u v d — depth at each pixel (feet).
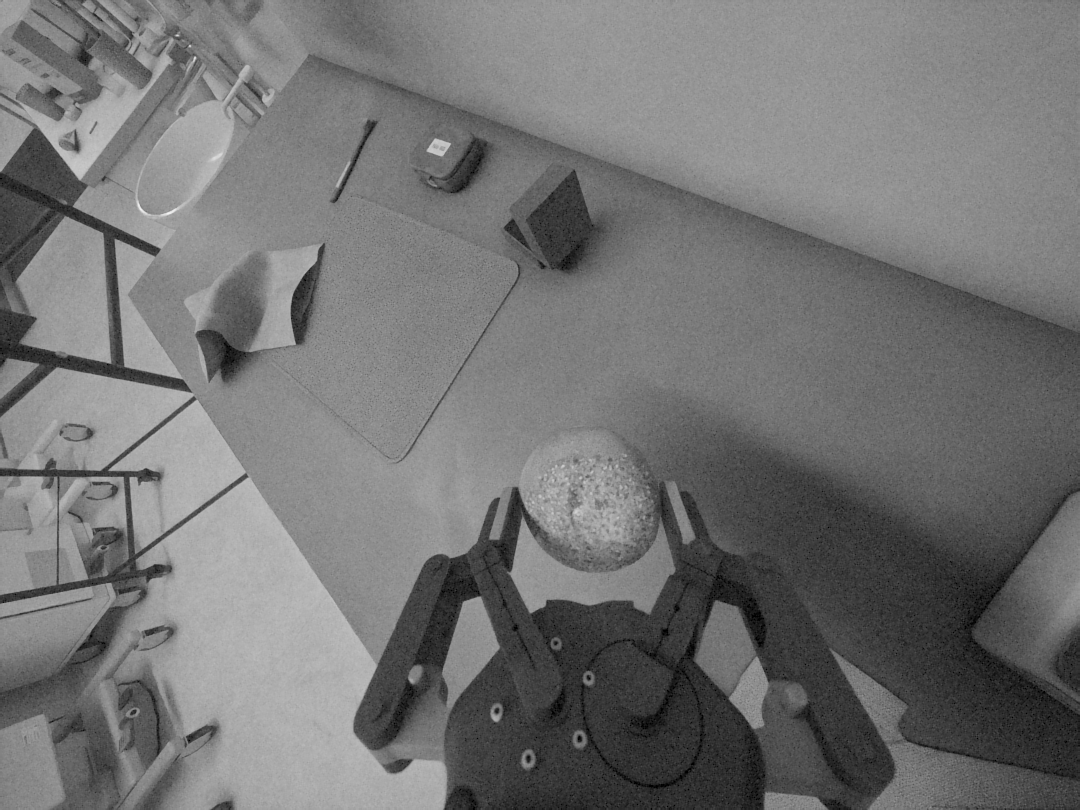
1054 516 0.711
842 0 0.582
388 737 0.313
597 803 0.252
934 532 0.773
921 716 0.714
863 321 0.907
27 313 8.372
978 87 0.569
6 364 8.076
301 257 1.623
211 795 3.968
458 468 1.159
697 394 0.988
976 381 0.811
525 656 0.323
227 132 3.470
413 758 0.325
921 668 0.730
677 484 0.950
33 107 3.614
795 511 0.857
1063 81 0.513
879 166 0.747
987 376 0.807
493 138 1.464
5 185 2.385
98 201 8.635
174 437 5.639
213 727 4.089
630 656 0.311
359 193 1.645
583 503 0.506
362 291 1.477
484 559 0.456
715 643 0.844
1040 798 0.641
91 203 8.733
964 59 0.554
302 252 1.634
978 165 0.648
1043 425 0.760
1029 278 0.747
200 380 1.679
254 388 1.551
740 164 0.944
